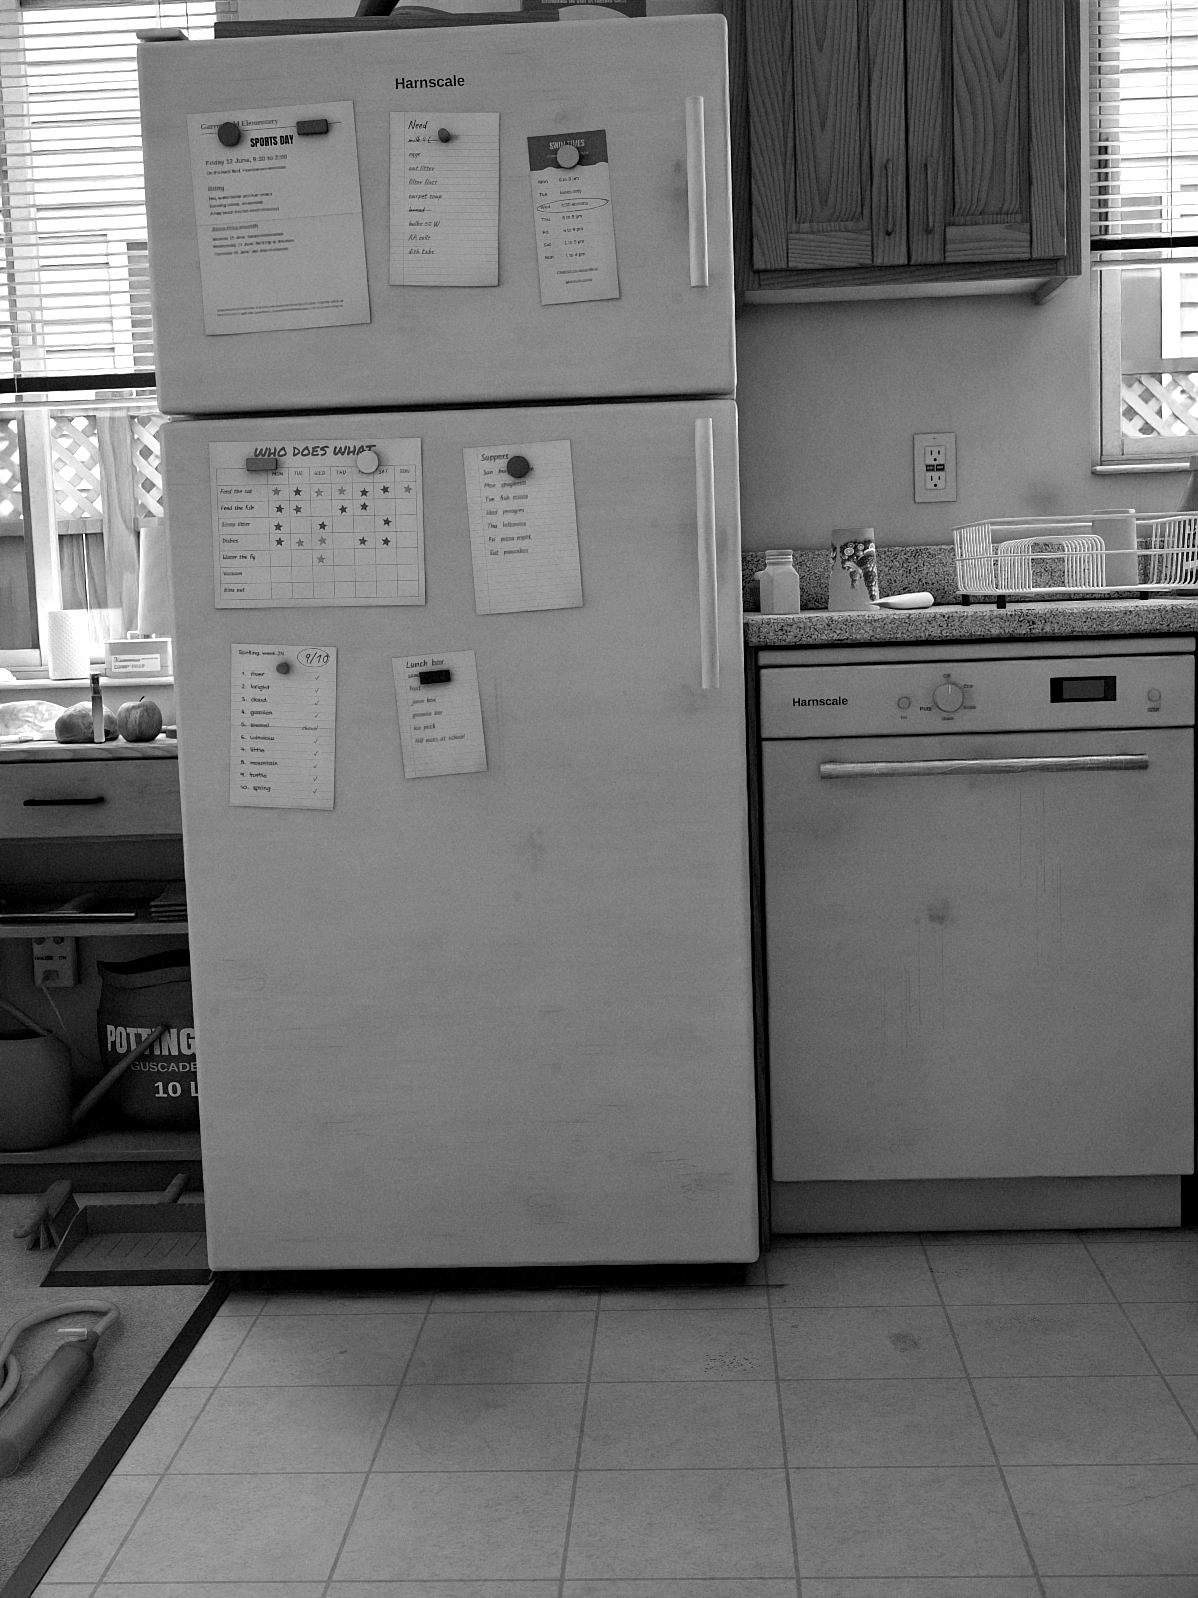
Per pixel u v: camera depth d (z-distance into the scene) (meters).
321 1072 2.556
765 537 3.197
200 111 2.421
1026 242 2.808
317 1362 2.380
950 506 3.176
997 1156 2.674
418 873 2.519
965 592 2.910
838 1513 1.948
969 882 2.632
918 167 2.803
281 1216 2.581
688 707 2.476
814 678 2.607
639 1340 2.414
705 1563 1.858
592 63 2.391
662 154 2.399
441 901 2.521
